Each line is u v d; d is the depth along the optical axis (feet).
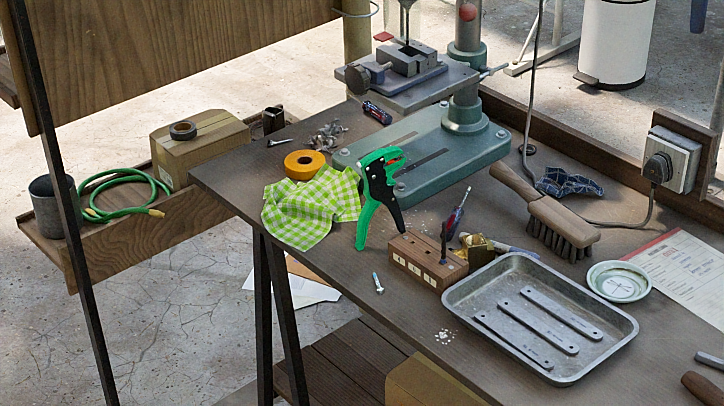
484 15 13.875
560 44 12.875
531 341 4.808
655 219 5.579
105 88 6.398
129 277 9.464
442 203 5.756
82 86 6.282
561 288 5.056
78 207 7.065
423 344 4.821
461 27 5.803
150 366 8.496
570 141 6.047
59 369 8.495
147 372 8.440
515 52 12.956
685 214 5.590
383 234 5.534
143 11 6.340
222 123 7.509
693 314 4.942
